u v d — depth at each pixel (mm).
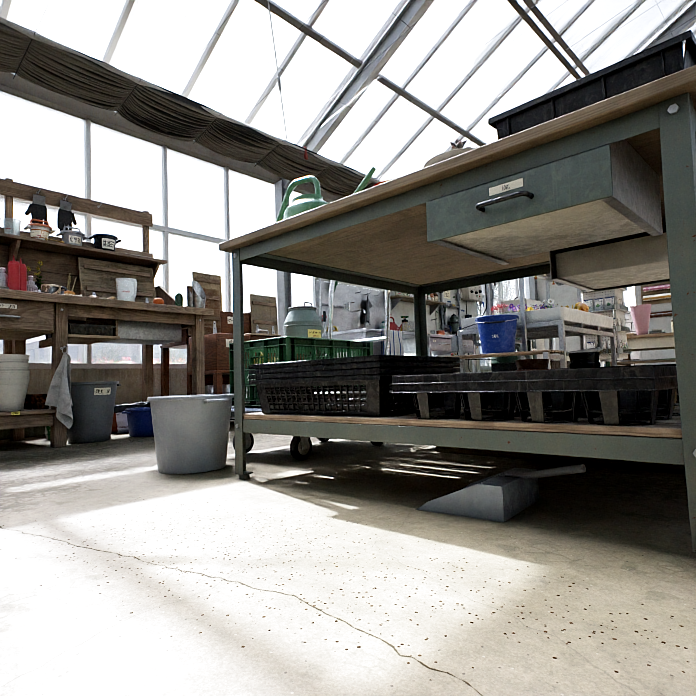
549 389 948
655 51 839
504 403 1141
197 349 3359
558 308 3457
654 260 1474
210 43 3843
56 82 3376
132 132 4079
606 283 1778
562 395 1056
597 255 1576
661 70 839
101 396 2940
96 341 3124
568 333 4434
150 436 3144
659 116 850
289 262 1837
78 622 655
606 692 479
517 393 1052
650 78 854
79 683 521
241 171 4855
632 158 1006
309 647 569
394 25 4216
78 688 513
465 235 1125
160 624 639
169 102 3690
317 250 1698
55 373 2722
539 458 1789
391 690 487
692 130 833
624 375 866
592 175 910
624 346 5186
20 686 522
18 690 515
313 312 4542
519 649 554
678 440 820
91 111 3838
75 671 543
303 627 615
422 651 554
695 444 802
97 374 3774
